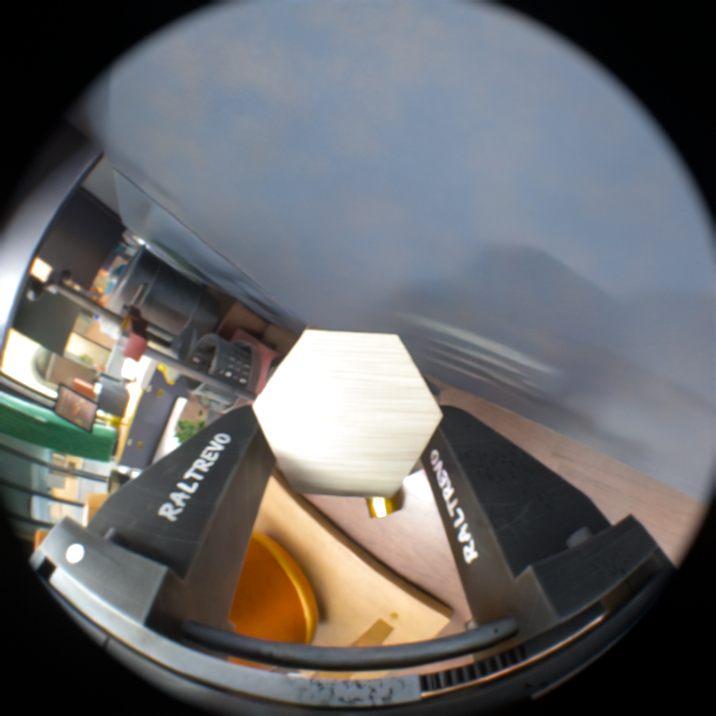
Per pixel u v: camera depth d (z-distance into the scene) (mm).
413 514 207
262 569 146
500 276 70
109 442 1638
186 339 369
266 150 65
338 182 69
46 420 1034
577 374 86
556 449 170
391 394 79
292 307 309
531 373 115
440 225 66
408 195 61
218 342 407
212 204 125
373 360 82
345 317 221
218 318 613
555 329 73
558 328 72
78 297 213
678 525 63
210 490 52
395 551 198
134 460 1936
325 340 83
